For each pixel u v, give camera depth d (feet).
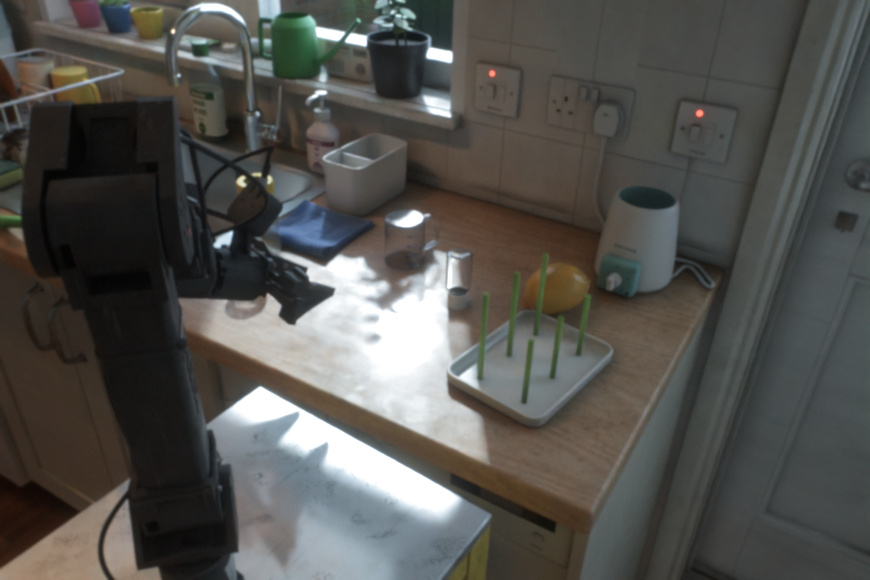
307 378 3.092
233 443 2.626
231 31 5.595
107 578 1.989
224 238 4.086
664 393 3.465
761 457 5.090
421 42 4.691
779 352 4.665
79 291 1.417
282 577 2.164
